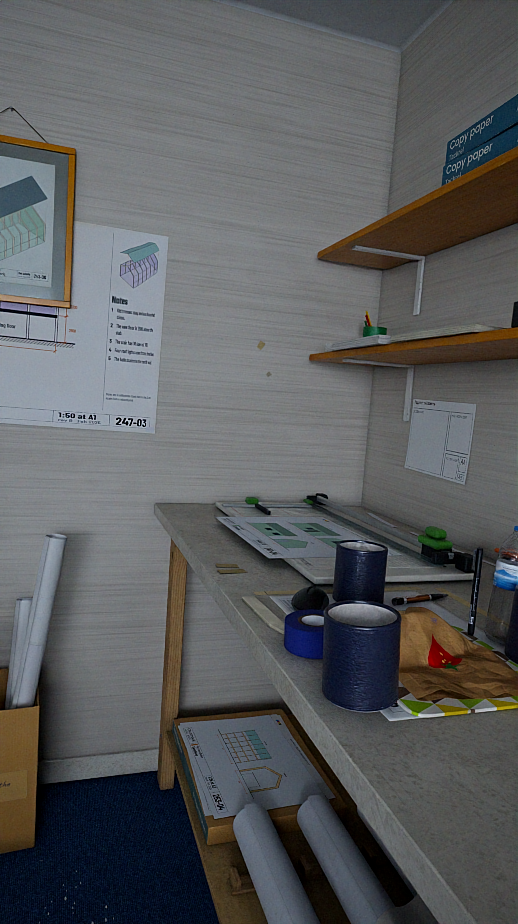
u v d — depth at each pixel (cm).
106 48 170.4
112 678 192.8
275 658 80.8
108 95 172.0
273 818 145.5
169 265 182.8
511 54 146.9
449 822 50.8
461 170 124.3
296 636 81.8
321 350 200.9
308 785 158.5
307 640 81.0
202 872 158.6
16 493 177.4
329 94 191.4
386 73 196.3
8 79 164.0
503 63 149.6
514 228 143.8
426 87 182.2
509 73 147.4
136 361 183.0
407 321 187.6
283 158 189.4
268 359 195.8
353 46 191.9
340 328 202.1
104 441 183.2
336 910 125.5
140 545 190.4
